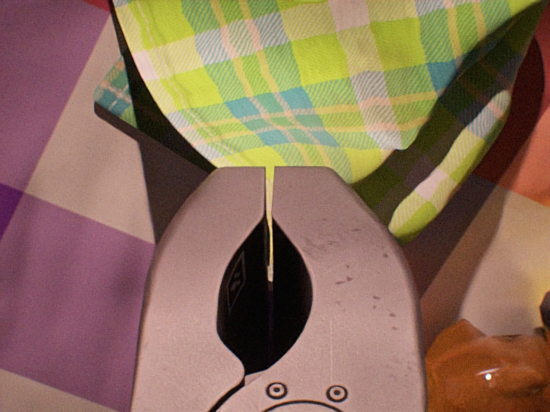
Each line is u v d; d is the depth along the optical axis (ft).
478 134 1.431
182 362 0.956
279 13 1.387
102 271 1.540
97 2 1.383
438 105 1.391
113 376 1.612
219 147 1.290
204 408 0.927
